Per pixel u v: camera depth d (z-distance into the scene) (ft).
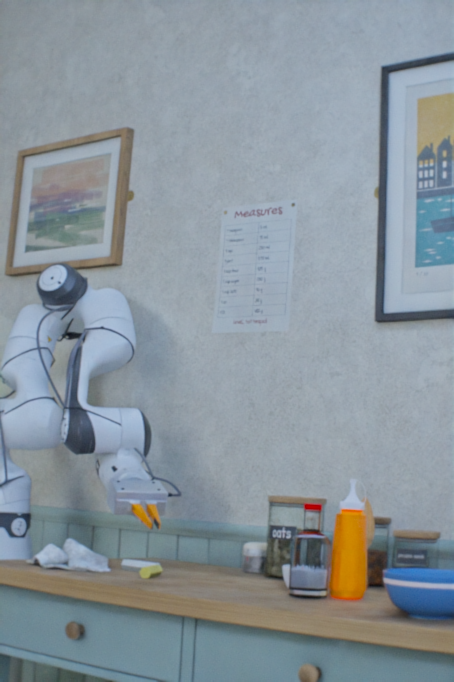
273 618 4.933
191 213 8.249
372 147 7.318
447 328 6.776
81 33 9.388
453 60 6.970
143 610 5.574
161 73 8.682
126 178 8.686
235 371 7.767
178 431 8.013
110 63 9.084
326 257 7.425
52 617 5.979
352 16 7.579
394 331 7.011
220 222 8.057
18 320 7.834
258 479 7.505
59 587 5.812
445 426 6.685
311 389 7.344
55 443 7.422
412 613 4.784
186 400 8.009
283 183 7.746
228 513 7.621
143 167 8.643
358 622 4.658
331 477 7.144
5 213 9.646
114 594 5.558
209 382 7.899
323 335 7.348
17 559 6.763
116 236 8.584
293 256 7.593
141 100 8.777
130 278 8.546
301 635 4.963
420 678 4.556
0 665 6.290
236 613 5.065
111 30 9.146
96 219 8.824
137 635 5.575
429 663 4.542
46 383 7.667
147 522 6.403
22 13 9.981
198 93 8.393
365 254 7.233
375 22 7.448
